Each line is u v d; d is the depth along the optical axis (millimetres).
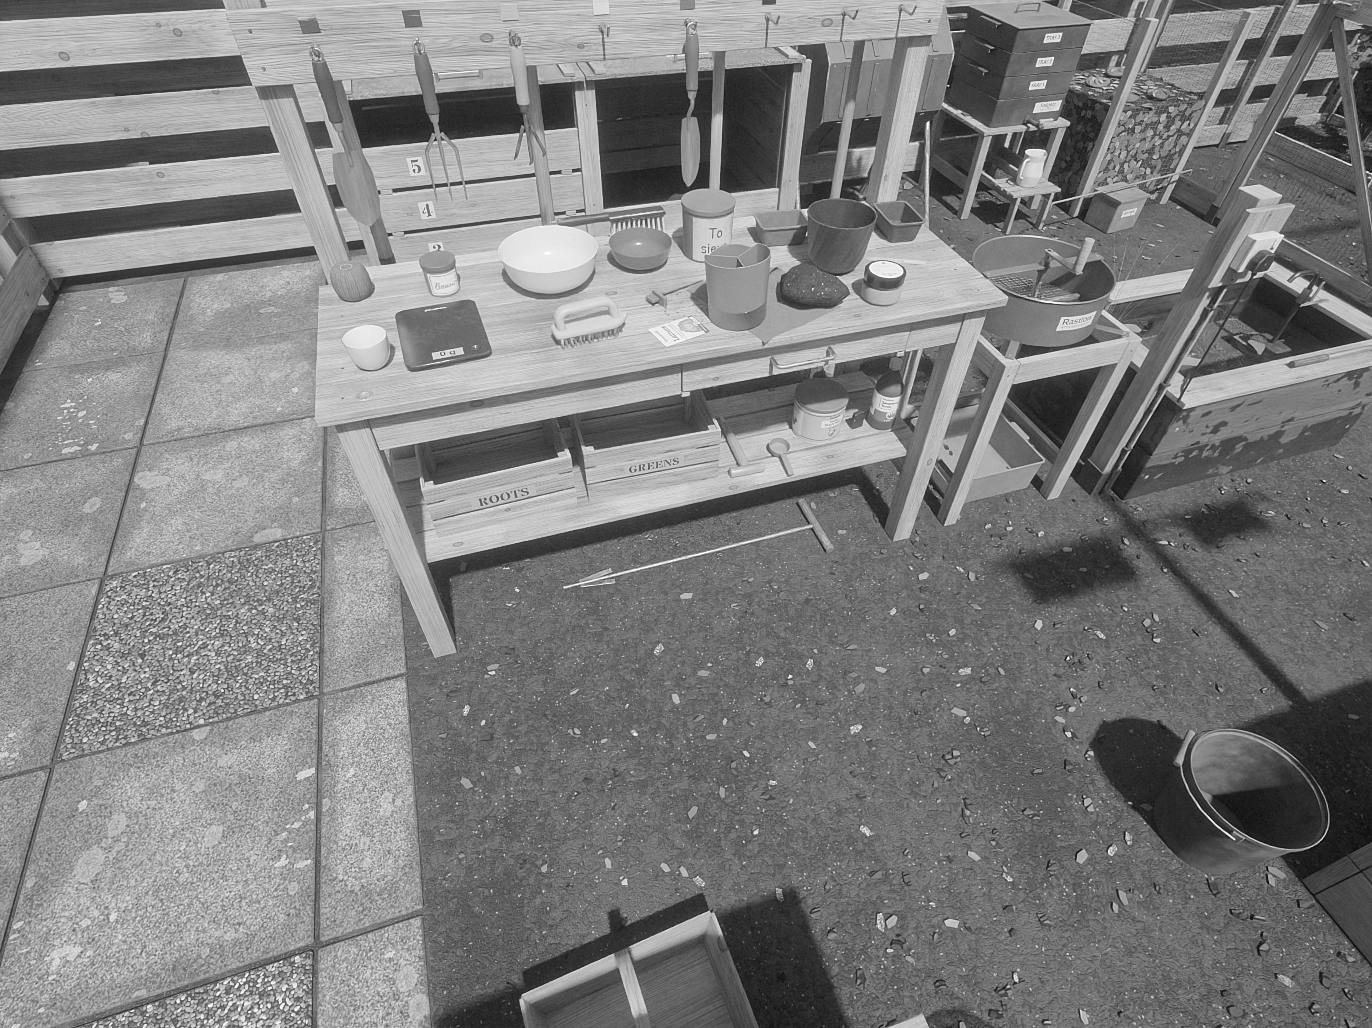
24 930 1534
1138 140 3746
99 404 2721
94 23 2698
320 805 1734
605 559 2255
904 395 2467
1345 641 2097
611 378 1546
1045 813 1743
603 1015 1435
